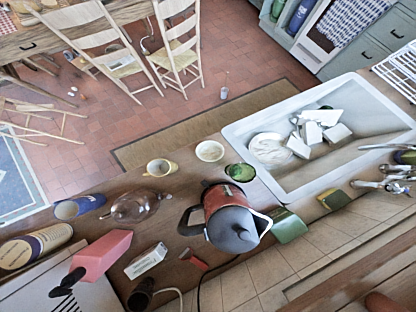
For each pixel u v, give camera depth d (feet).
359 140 2.082
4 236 1.353
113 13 2.966
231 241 0.700
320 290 0.780
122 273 1.288
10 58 2.899
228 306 0.977
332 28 3.739
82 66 4.514
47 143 4.615
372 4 2.966
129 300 1.111
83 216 1.394
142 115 4.846
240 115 4.839
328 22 3.687
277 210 1.365
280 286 0.951
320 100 2.291
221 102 4.965
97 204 1.311
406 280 0.752
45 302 0.874
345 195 1.346
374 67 1.725
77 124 4.766
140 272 1.162
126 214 1.017
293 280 0.951
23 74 5.197
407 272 0.760
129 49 2.988
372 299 0.710
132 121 4.796
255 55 5.416
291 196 1.442
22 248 1.048
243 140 2.234
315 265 0.981
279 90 5.060
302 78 5.193
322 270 0.946
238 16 5.850
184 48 3.033
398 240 0.846
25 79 5.150
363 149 1.327
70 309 0.939
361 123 2.016
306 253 1.101
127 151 4.547
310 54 4.659
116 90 5.060
